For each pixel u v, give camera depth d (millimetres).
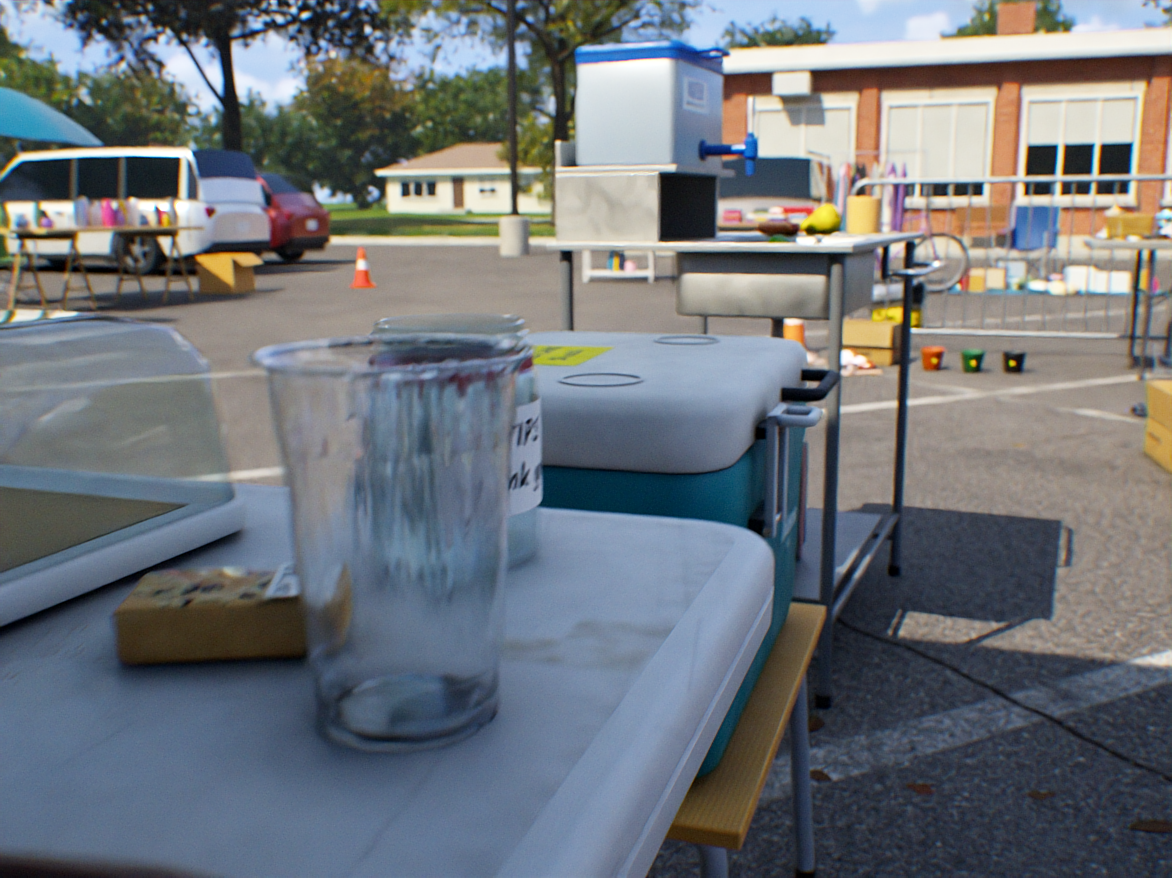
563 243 2167
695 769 460
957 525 3377
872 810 1784
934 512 3522
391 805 356
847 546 2566
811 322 9403
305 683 449
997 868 1625
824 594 2105
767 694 1252
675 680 451
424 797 361
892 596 2765
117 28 33691
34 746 398
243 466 4238
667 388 1024
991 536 3261
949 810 1782
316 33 37163
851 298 2133
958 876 1607
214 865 324
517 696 435
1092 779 1875
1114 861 1640
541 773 376
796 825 1565
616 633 499
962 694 2206
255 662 470
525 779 372
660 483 970
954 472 4051
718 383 1051
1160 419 4134
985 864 1635
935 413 5212
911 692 2217
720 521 986
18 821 349
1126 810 1778
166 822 347
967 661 2366
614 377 1094
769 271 2054
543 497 1007
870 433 4762
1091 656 2387
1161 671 2307
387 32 39709
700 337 1421
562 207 2203
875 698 2191
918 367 6712
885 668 2333
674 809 428
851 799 1818
